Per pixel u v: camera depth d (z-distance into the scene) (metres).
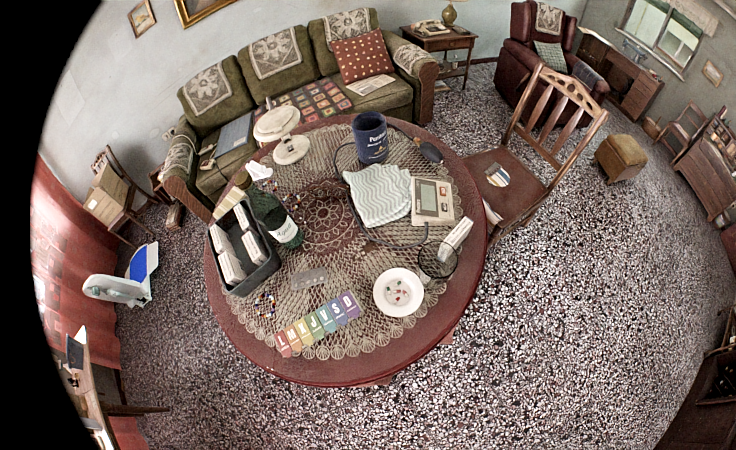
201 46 0.939
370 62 1.447
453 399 1.041
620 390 0.986
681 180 1.950
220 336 1.082
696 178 1.712
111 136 0.722
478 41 2.280
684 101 1.641
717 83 0.976
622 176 1.603
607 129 2.164
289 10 1.168
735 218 1.361
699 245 1.505
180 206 1.426
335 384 0.462
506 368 1.117
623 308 1.252
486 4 1.847
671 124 1.788
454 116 1.998
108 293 0.632
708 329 1.068
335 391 1.030
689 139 1.679
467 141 1.852
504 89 2.075
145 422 0.536
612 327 1.196
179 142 1.026
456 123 1.953
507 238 1.473
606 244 1.476
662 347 1.082
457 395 1.051
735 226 1.284
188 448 0.605
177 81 0.992
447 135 1.874
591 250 1.451
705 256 1.443
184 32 0.740
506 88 2.035
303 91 1.463
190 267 1.262
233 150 1.199
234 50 1.164
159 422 0.613
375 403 1.017
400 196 0.671
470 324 1.231
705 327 1.085
